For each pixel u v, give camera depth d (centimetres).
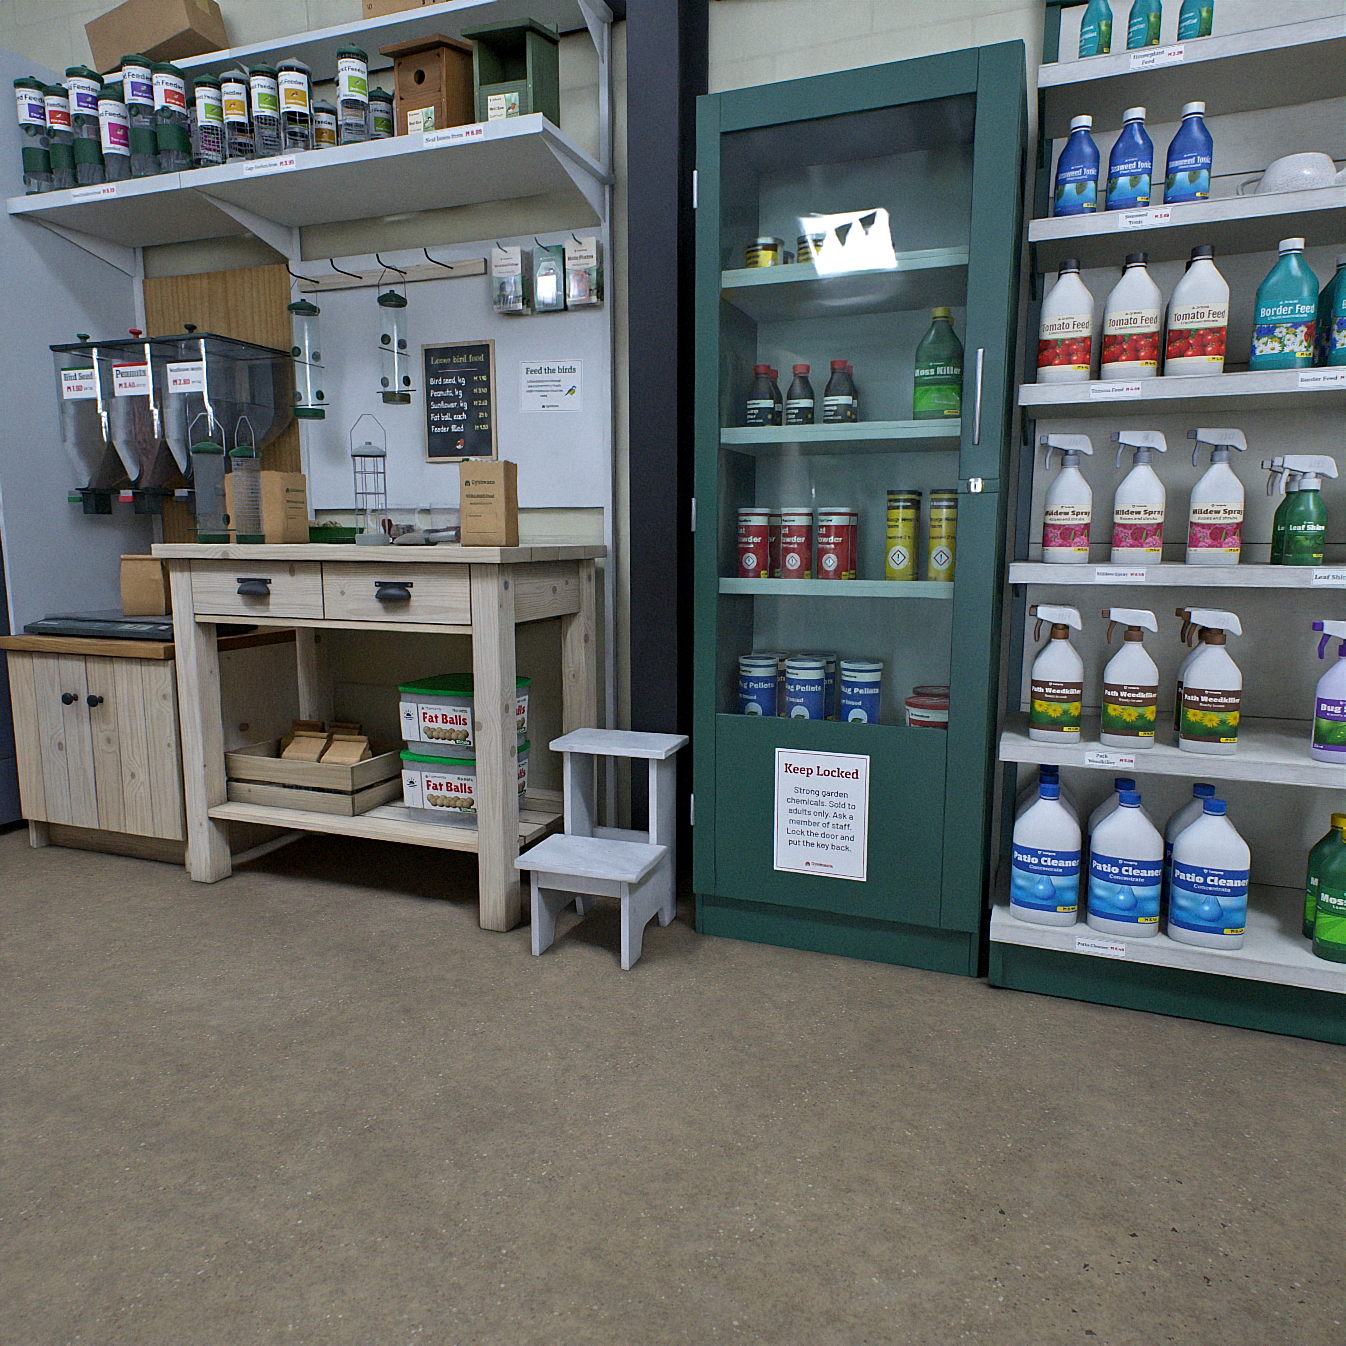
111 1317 114.1
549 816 242.5
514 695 218.4
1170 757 179.9
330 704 289.8
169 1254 123.6
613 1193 134.2
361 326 276.2
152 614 274.9
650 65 217.4
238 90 238.2
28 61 270.5
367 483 282.5
